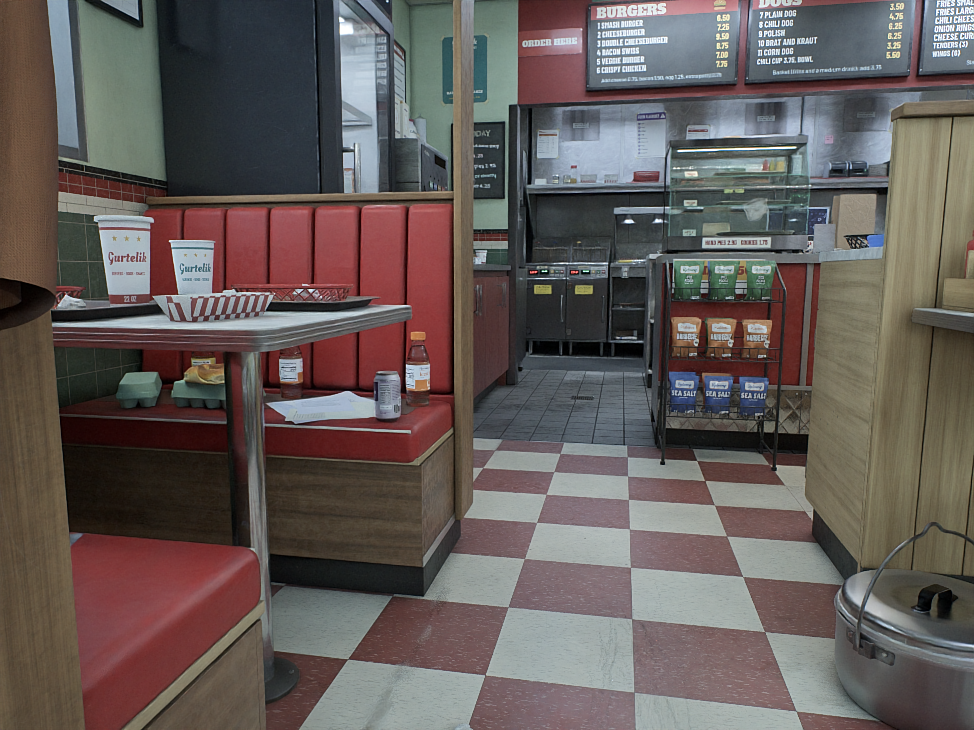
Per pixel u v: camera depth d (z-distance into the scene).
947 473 1.690
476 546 2.149
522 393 4.840
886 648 1.274
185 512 1.872
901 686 1.260
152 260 2.231
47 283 0.347
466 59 1.967
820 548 2.139
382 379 1.724
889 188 1.651
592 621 1.690
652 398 3.848
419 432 1.717
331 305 1.355
